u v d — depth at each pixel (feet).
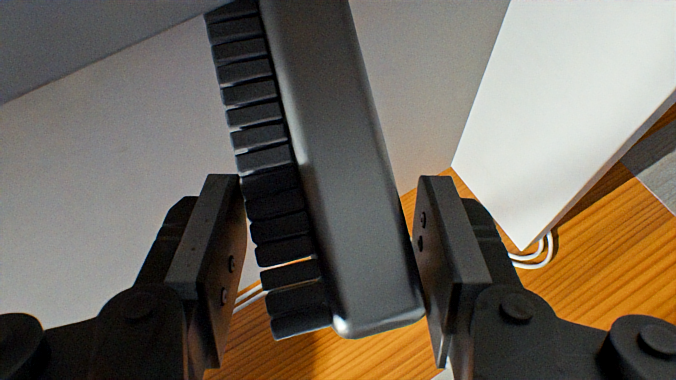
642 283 1.281
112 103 0.575
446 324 0.285
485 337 0.232
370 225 0.327
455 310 0.279
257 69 0.344
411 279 0.325
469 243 0.295
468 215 0.342
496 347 0.227
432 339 0.319
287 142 0.347
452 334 0.289
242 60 0.349
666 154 1.436
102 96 0.559
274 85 0.344
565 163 0.976
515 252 1.327
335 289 0.319
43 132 0.554
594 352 0.246
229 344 1.246
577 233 1.344
